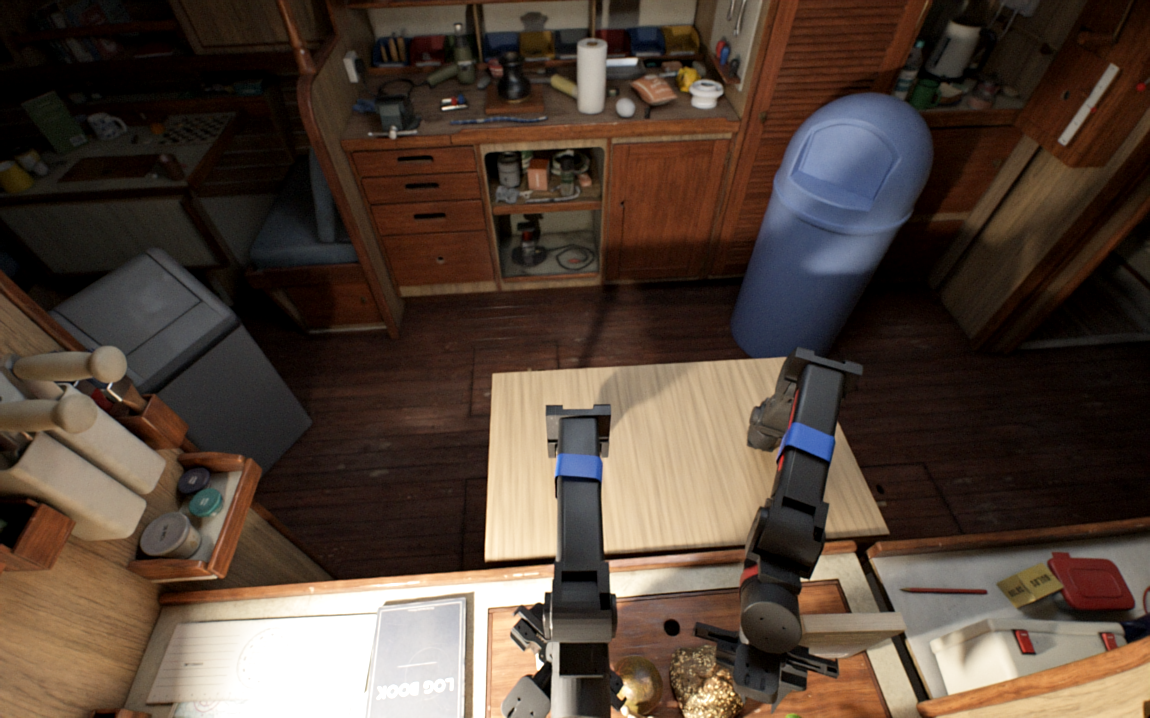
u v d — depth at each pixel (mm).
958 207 2244
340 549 1765
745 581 595
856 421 2073
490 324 2447
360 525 1819
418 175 1955
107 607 780
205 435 1652
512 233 2672
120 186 1949
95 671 750
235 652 834
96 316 1376
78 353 597
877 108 1552
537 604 699
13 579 642
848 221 1664
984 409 2102
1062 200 1888
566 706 506
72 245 2047
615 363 2284
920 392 2161
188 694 796
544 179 2218
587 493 590
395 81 2146
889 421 2070
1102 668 495
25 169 2008
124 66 2031
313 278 2111
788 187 1754
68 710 698
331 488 1912
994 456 1962
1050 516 1806
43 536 627
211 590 887
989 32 1948
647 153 1948
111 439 722
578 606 505
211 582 1018
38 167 1976
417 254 2232
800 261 1845
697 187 2084
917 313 2462
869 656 826
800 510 598
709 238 2293
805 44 1699
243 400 1740
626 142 1926
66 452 653
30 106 1969
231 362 1649
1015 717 611
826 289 1884
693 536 969
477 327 2436
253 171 2608
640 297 2554
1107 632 687
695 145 1937
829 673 608
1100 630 691
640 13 2301
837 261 1784
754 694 552
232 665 822
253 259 2072
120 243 2057
